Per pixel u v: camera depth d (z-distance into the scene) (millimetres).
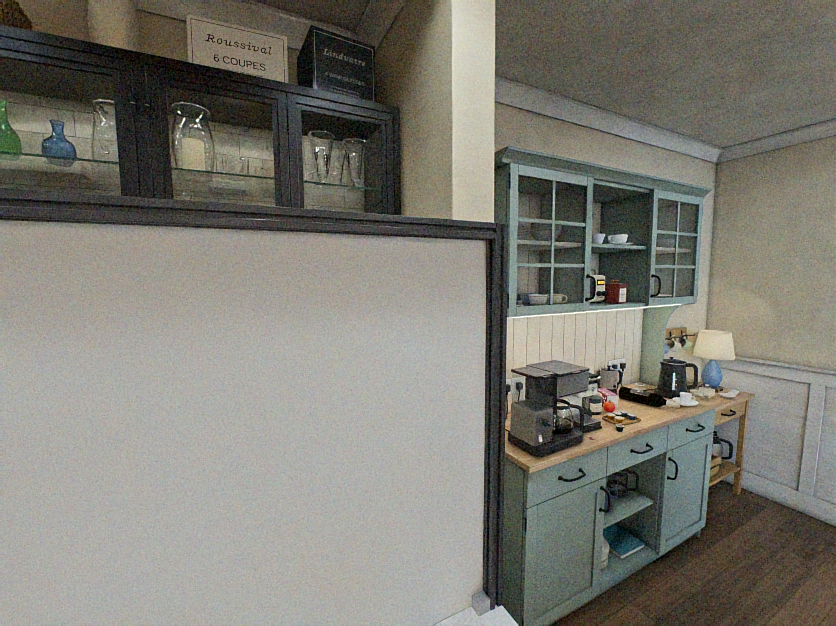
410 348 840
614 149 2190
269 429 711
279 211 649
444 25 930
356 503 810
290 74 1336
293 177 1067
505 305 907
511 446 1550
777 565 1952
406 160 1176
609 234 2093
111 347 586
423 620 925
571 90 1815
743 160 2587
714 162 2716
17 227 523
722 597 1767
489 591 979
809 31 1355
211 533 679
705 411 1977
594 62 1574
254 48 1049
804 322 2347
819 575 1875
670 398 2110
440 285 862
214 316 651
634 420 1769
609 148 2168
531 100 1831
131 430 608
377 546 844
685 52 1499
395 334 819
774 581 1849
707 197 2720
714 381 2586
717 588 1820
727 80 1715
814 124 2201
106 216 539
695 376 2127
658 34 1386
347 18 1292
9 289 524
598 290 1886
